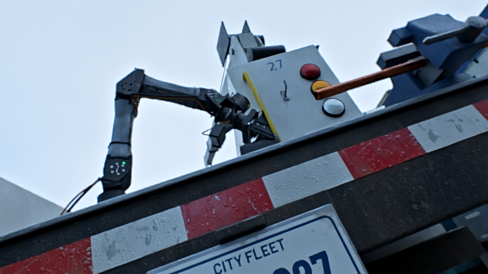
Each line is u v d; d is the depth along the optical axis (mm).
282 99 1312
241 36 1873
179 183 486
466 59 580
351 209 458
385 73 613
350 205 461
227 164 494
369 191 472
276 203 466
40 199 1793
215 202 471
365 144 515
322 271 404
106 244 443
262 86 1357
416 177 481
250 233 435
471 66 3303
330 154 507
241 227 426
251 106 1299
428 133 521
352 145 517
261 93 1335
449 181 475
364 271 402
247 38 1879
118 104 749
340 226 435
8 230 1456
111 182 611
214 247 427
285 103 1300
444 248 836
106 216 468
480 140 512
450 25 573
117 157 660
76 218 463
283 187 479
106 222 462
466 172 482
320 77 1371
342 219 450
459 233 856
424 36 584
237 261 415
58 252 440
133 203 477
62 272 425
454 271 2849
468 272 2874
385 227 441
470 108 546
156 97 787
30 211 1666
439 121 534
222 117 878
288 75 1386
